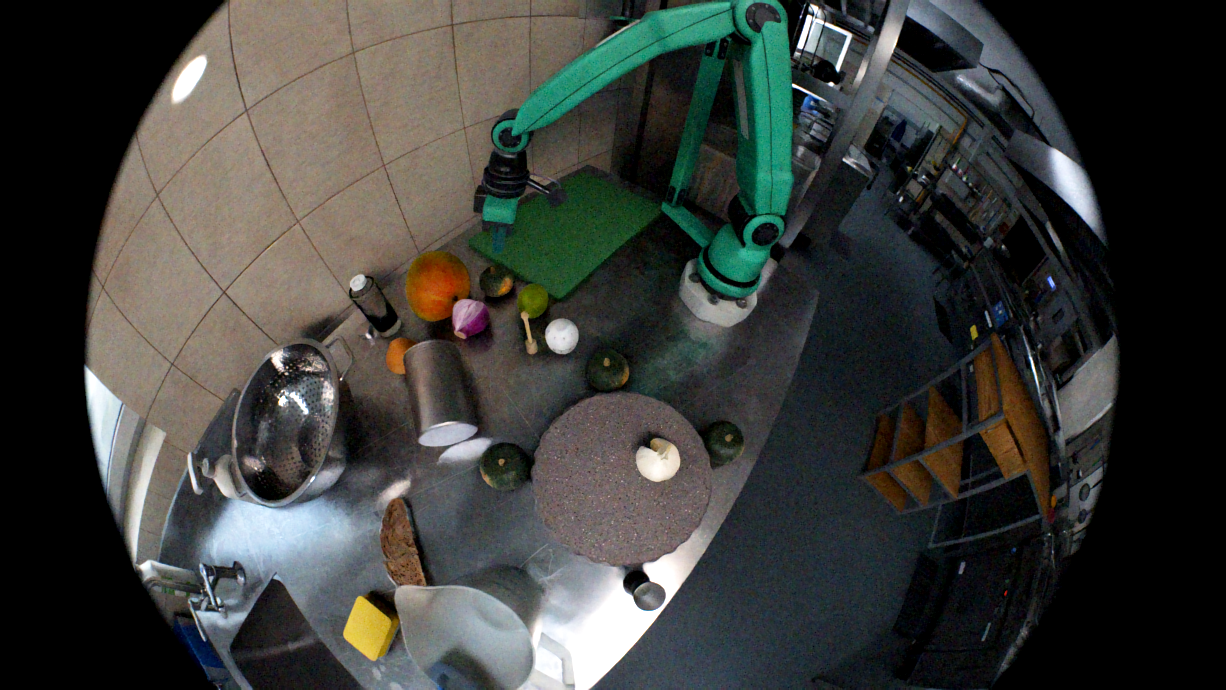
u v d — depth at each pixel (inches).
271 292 15.38
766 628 35.01
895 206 119.57
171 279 5.88
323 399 16.74
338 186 16.29
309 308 19.58
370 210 20.18
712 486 17.85
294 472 14.46
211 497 10.22
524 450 18.12
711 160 35.68
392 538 13.69
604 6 20.73
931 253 120.44
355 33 8.47
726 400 21.05
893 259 100.37
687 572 14.97
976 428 23.53
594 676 11.14
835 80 25.44
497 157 13.79
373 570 12.65
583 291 24.93
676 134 54.74
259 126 7.60
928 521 43.08
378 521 14.39
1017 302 46.91
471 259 25.90
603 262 26.31
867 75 12.08
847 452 53.28
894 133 205.56
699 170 34.93
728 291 21.75
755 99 10.44
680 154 22.41
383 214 21.54
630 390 20.85
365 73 11.70
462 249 26.51
